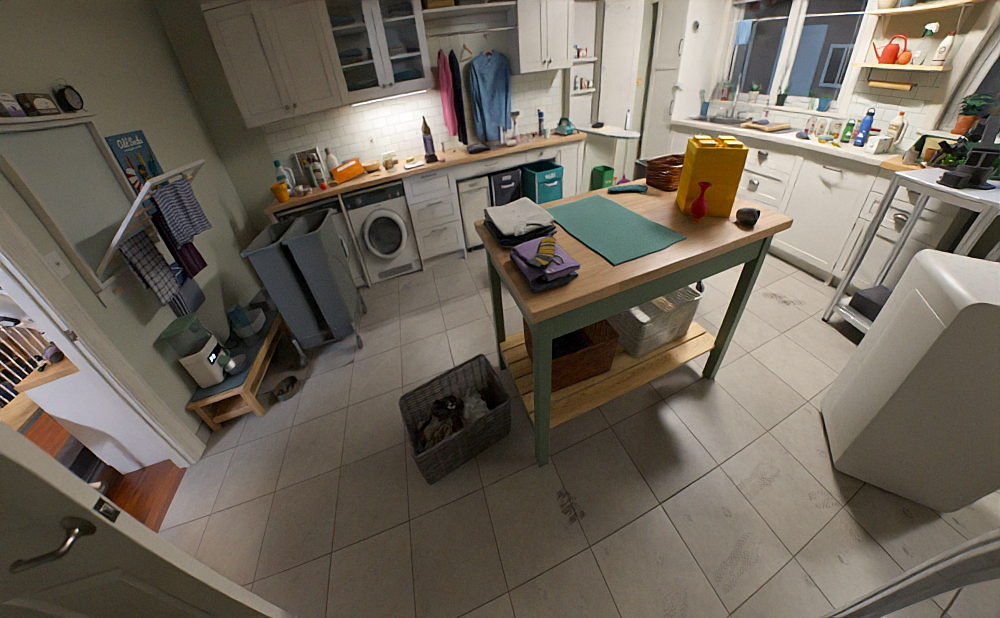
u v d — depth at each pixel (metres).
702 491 1.267
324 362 2.255
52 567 0.502
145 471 1.646
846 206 1.939
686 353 1.593
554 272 0.937
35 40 1.083
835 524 1.061
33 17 1.085
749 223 1.135
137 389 1.383
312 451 1.671
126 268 1.410
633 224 1.261
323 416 1.858
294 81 2.264
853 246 1.943
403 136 3.010
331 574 1.200
